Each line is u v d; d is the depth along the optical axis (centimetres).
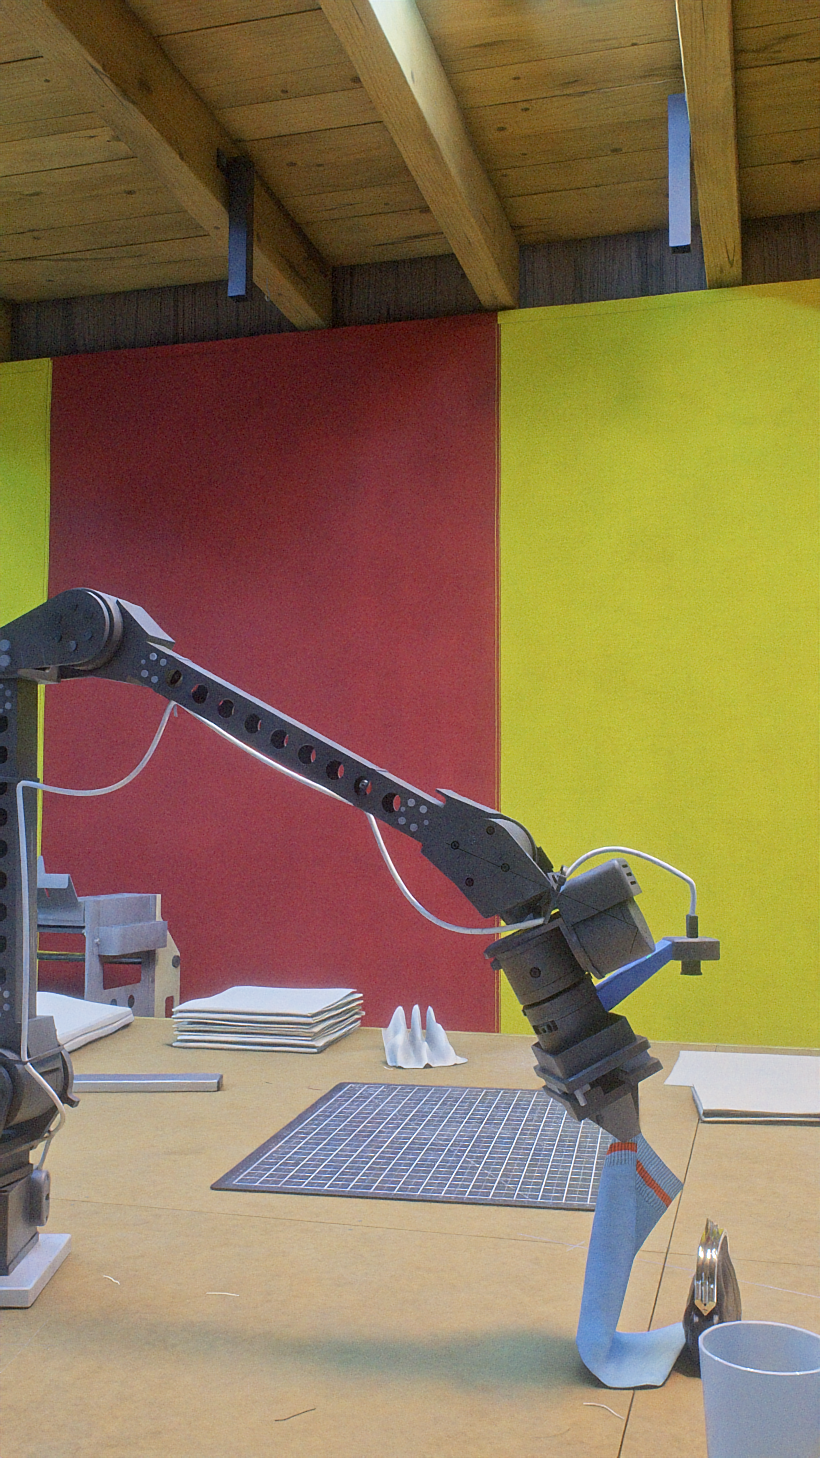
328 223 355.9
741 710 337.2
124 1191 138.6
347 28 237.1
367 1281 111.3
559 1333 100.0
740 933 333.7
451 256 375.0
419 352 368.5
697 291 348.3
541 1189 138.9
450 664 359.5
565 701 351.0
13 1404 87.2
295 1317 103.0
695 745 339.7
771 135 310.2
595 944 95.1
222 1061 216.5
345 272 383.4
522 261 369.3
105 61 251.9
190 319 395.8
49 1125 114.5
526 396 359.0
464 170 301.4
